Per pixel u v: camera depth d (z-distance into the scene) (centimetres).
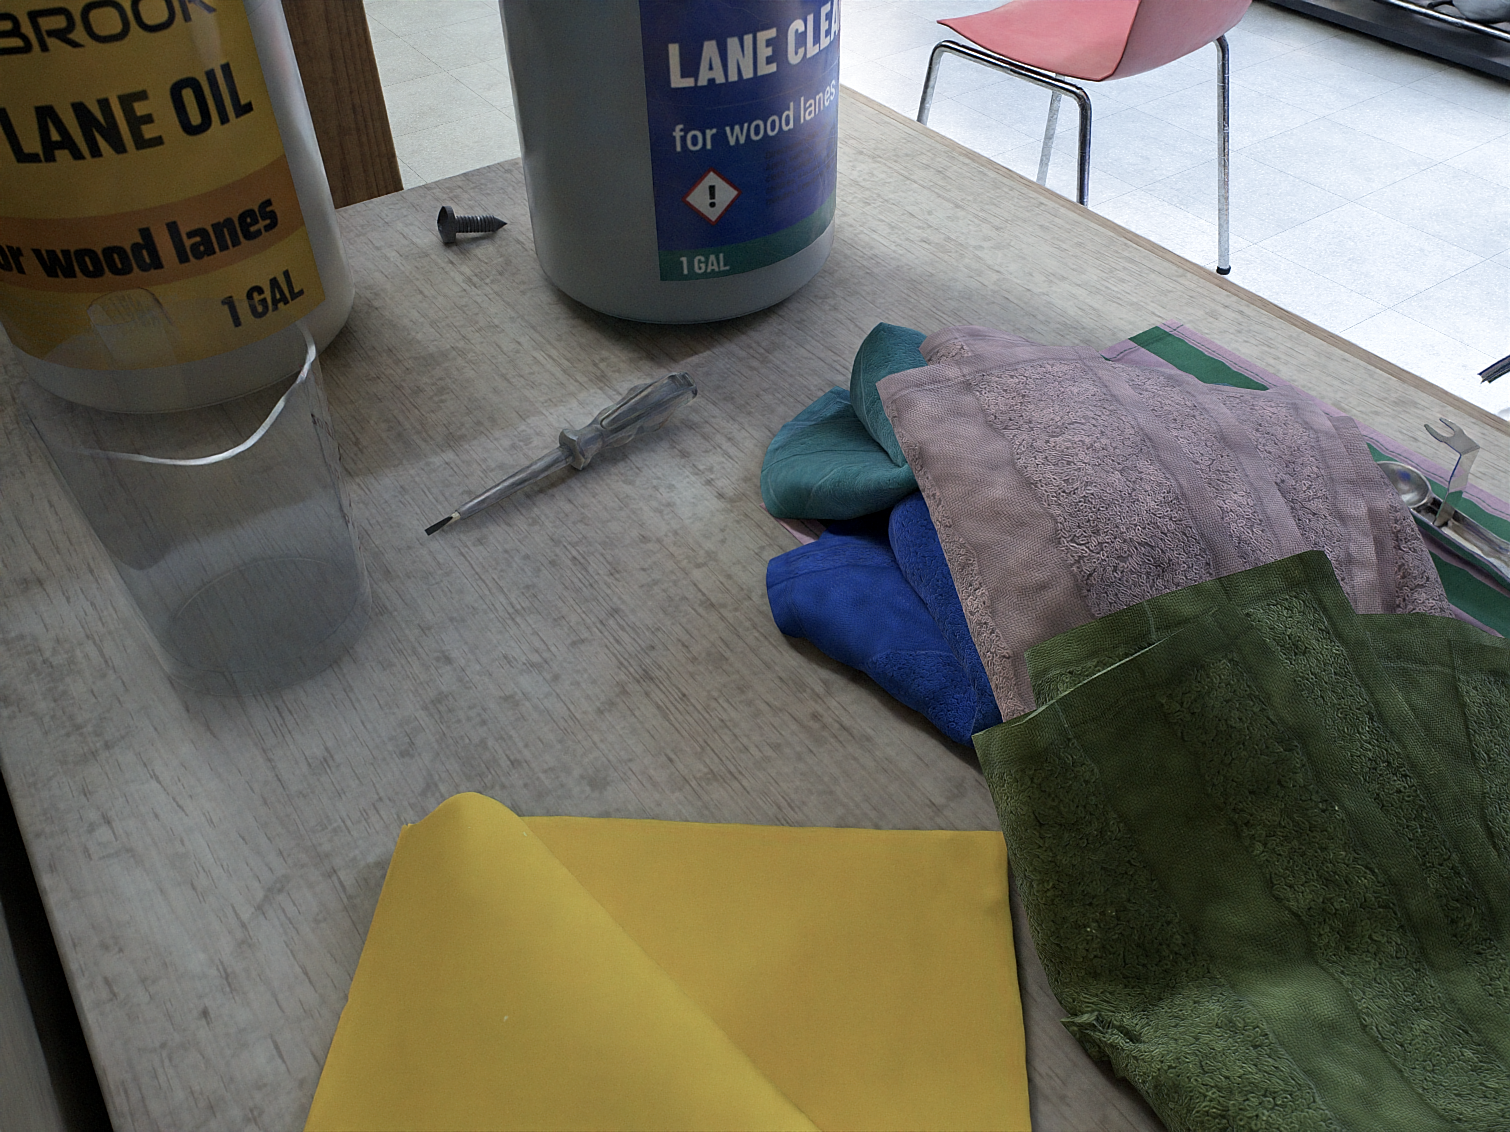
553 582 50.5
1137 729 35.5
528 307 66.2
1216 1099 31.5
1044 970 36.5
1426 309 233.5
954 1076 34.8
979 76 319.2
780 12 54.4
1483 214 260.0
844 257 69.4
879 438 49.8
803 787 42.7
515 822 38.7
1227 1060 32.0
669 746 44.1
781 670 46.7
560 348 63.2
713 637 48.0
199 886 40.3
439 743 44.4
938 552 44.8
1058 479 40.8
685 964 37.5
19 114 48.4
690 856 40.2
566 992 34.2
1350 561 42.3
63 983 44.9
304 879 40.4
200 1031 36.6
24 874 47.3
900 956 37.6
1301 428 46.0
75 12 46.7
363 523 53.4
